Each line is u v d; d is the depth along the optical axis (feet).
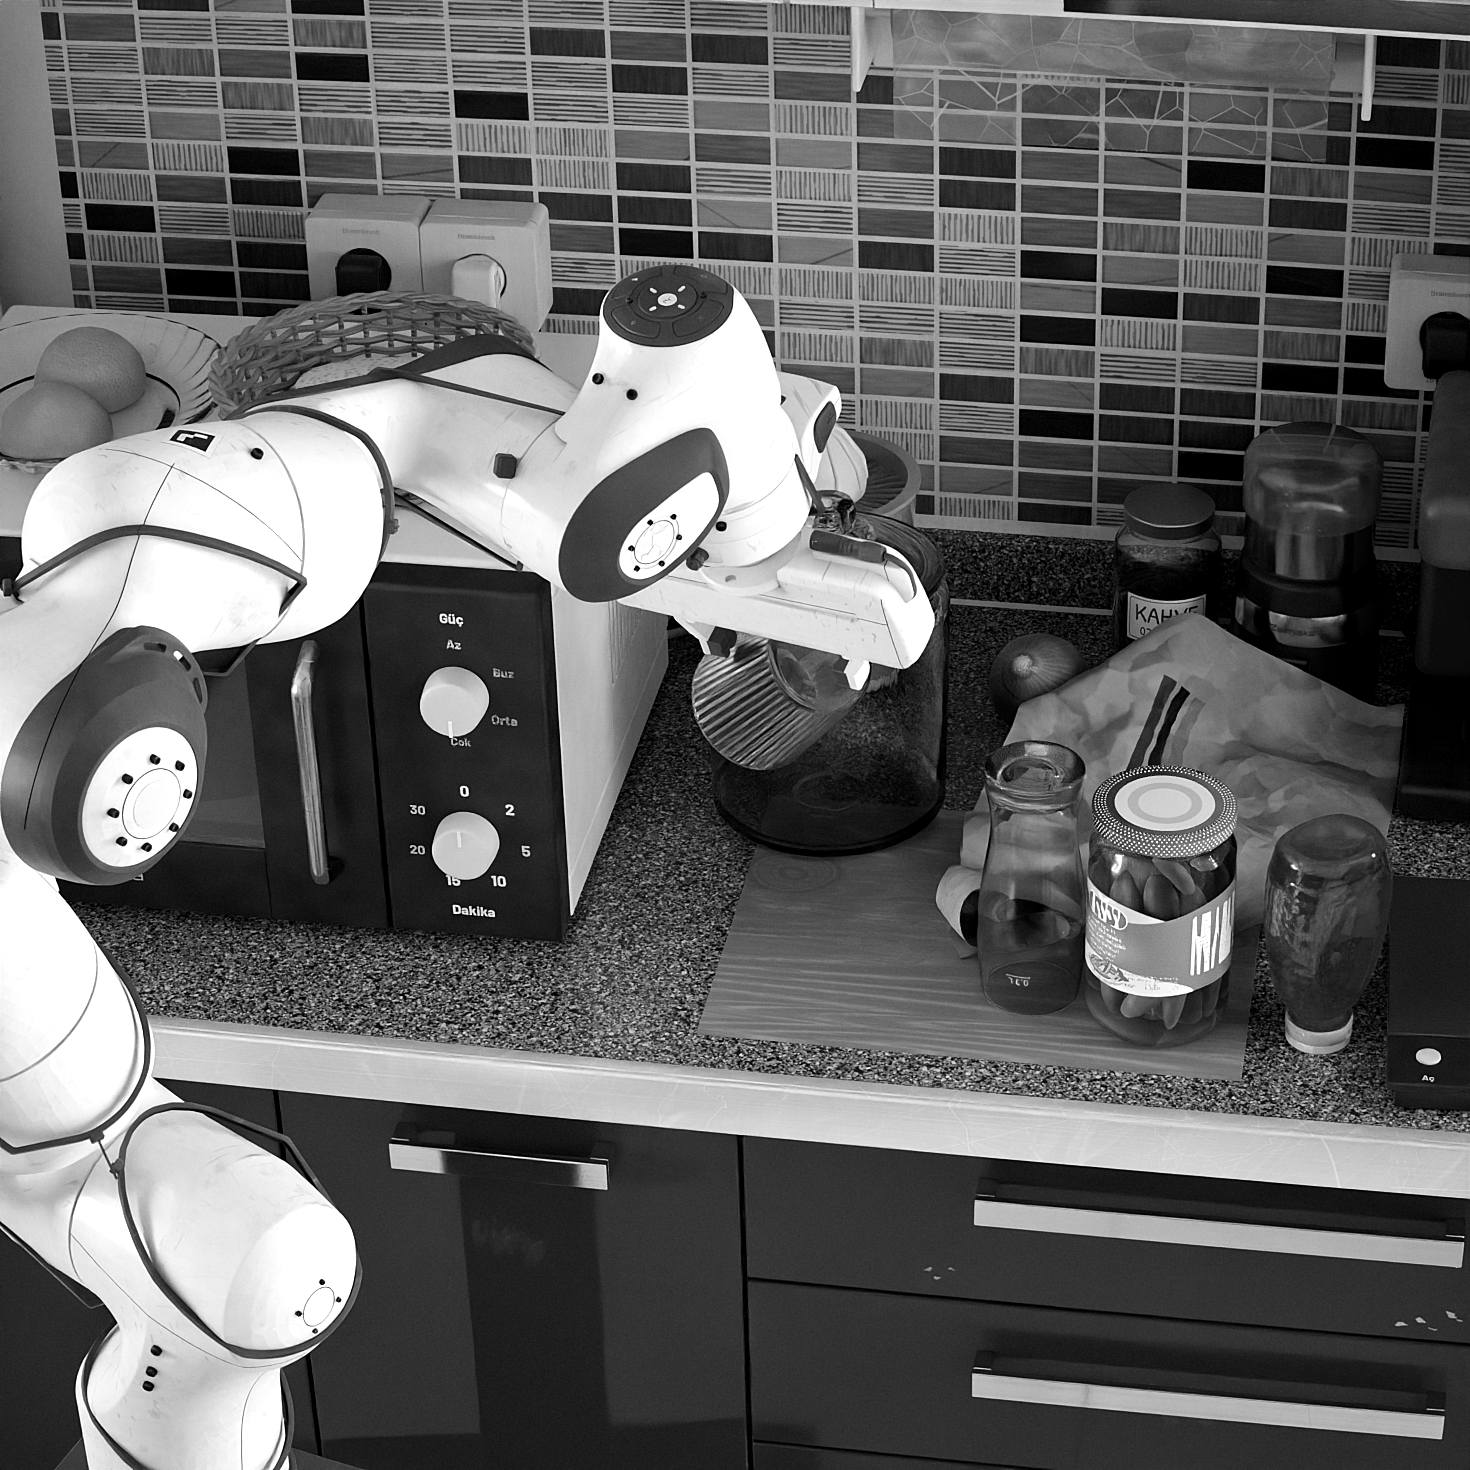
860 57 8.215
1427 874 8.173
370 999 7.896
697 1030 7.759
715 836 8.371
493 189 8.899
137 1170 6.388
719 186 8.790
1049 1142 7.553
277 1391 6.764
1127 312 8.771
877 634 7.154
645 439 6.626
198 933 8.110
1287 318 8.704
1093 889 7.523
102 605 5.808
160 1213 6.325
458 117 8.815
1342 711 8.643
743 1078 7.637
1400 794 8.303
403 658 7.653
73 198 9.111
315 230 8.882
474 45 8.709
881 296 8.865
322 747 7.805
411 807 7.845
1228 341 8.763
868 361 8.962
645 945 8.034
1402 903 7.946
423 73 8.770
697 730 8.737
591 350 8.398
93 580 5.818
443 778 7.791
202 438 5.972
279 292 9.149
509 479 6.675
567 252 8.952
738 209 8.812
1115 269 8.719
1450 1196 7.447
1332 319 8.684
